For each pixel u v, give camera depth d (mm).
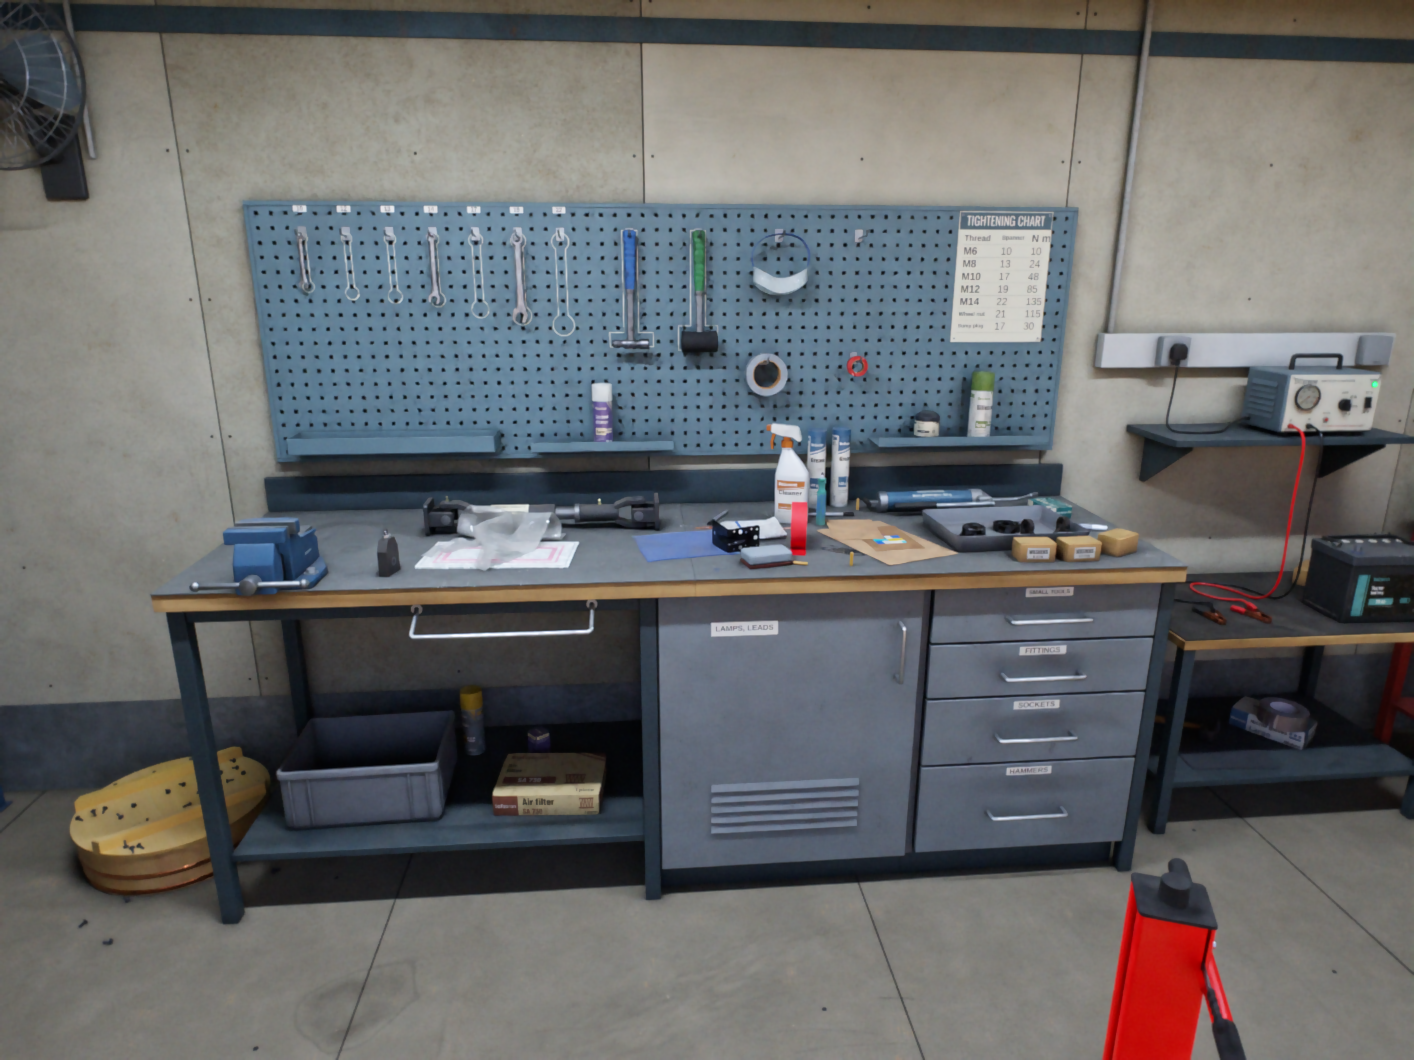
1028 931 2220
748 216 2484
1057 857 2468
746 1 2360
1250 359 2716
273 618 2030
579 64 2366
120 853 2287
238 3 2257
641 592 2059
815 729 2230
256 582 1857
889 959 2130
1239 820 2666
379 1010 1980
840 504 2659
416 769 2289
